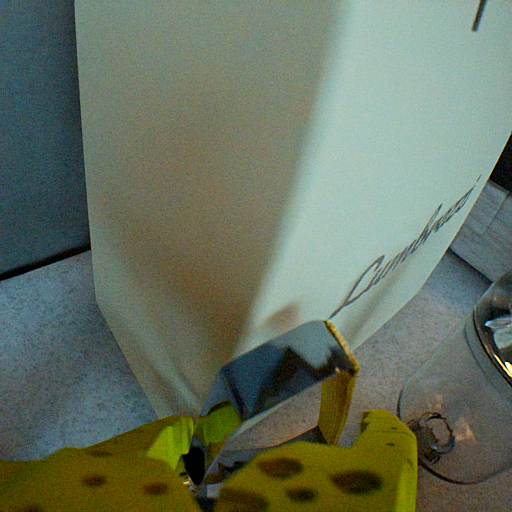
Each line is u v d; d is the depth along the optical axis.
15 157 0.217
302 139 0.053
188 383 0.116
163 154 0.097
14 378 0.180
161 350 0.134
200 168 0.082
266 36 0.055
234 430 0.067
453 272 0.222
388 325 0.195
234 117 0.067
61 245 0.267
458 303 0.199
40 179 0.232
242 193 0.070
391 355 0.178
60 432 0.156
